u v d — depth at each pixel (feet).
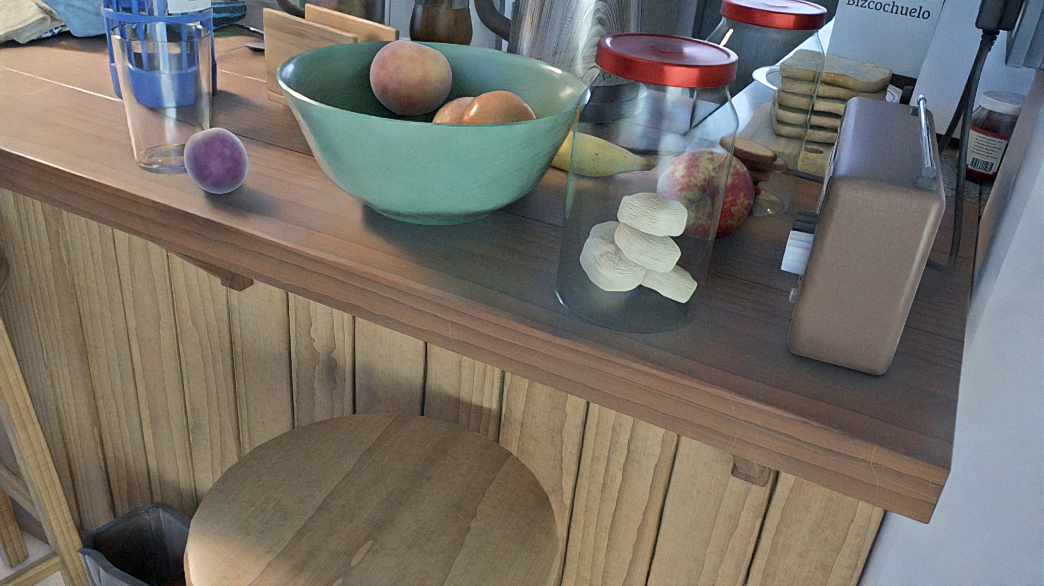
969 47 3.019
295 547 2.336
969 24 3.000
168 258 3.579
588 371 1.763
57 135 2.521
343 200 2.284
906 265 1.589
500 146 1.941
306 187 2.340
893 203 1.551
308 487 2.546
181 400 3.915
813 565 2.680
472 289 1.910
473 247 2.100
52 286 4.036
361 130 1.894
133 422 4.171
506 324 1.814
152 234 2.240
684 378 1.668
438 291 1.888
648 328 1.826
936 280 2.165
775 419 1.606
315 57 2.328
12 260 4.107
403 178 1.977
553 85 2.394
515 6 3.072
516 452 3.077
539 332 1.782
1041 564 2.335
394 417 2.873
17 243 4.031
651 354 1.734
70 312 4.051
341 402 3.409
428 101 2.345
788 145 2.862
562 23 2.920
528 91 2.460
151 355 3.883
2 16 3.346
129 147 2.487
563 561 3.206
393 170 1.963
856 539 2.573
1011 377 2.180
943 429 1.591
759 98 3.610
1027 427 2.210
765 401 1.621
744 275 2.094
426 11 3.481
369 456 2.692
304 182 2.370
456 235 2.152
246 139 2.631
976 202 2.705
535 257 2.081
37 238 3.939
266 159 2.498
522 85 2.475
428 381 3.142
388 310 1.956
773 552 2.731
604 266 1.785
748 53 13.337
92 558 3.692
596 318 1.844
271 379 3.555
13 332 4.362
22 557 4.891
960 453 2.319
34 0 3.434
